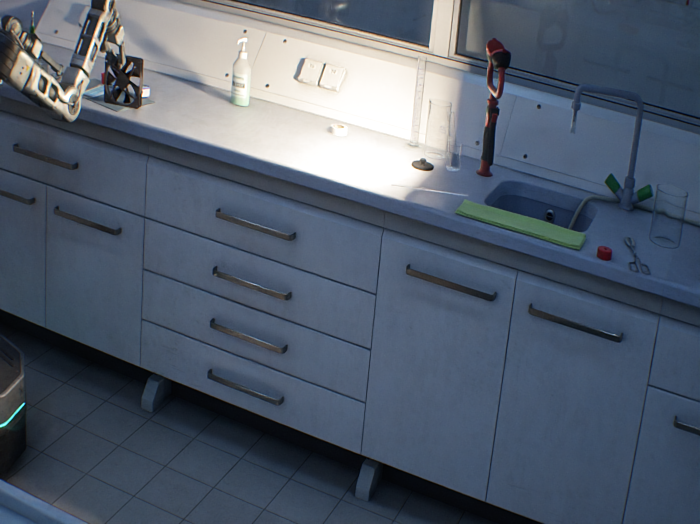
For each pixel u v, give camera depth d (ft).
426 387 11.339
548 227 10.656
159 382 13.176
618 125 12.172
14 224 13.153
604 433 10.652
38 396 13.054
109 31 11.706
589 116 12.293
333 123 12.842
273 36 13.666
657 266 10.241
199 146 11.677
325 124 12.764
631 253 10.447
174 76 13.733
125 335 12.806
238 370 12.250
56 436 12.370
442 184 11.448
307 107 13.109
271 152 11.610
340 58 13.314
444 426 11.354
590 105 12.451
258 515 11.649
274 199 11.602
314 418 11.981
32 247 13.111
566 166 12.084
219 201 11.862
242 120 12.476
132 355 12.829
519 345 10.817
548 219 11.885
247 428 13.134
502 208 11.943
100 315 12.897
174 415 13.151
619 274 10.125
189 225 12.090
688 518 10.481
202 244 12.075
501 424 11.085
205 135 11.824
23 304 13.378
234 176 11.747
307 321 11.744
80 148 12.479
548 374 10.758
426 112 12.741
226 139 11.797
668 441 10.398
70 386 13.370
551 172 12.095
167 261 12.320
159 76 13.669
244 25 13.845
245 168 11.670
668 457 10.432
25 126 12.749
